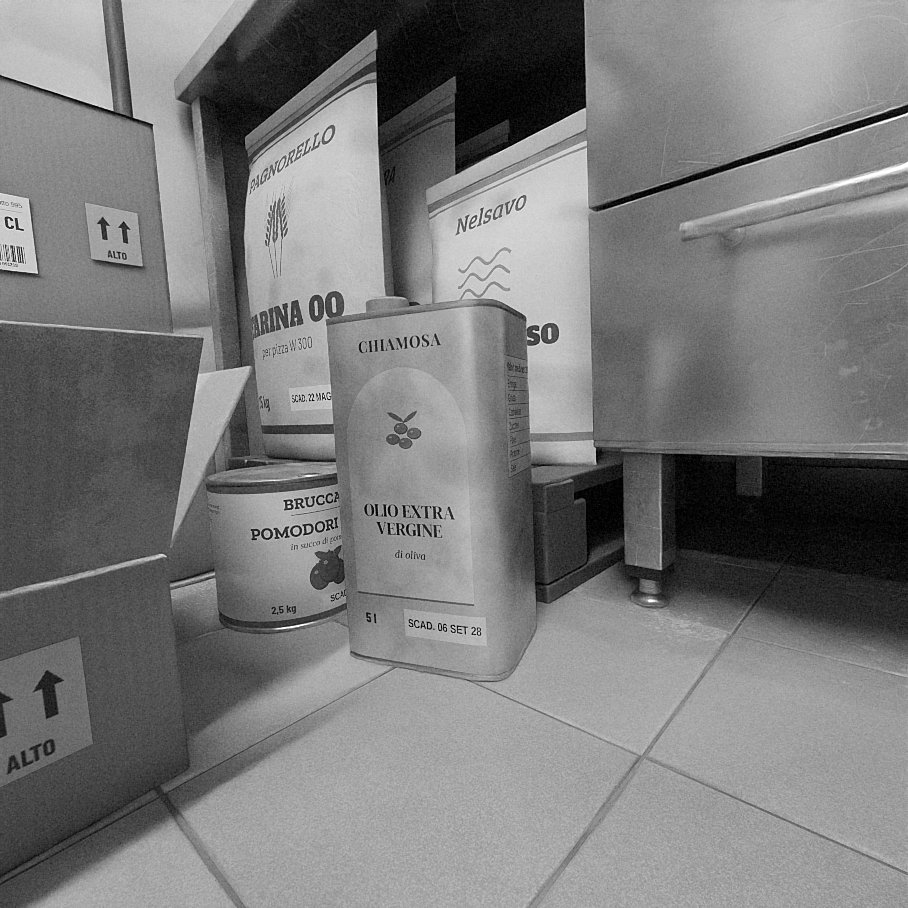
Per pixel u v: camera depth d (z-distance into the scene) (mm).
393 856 242
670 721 335
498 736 325
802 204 325
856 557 631
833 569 593
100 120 560
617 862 233
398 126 958
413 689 384
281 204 837
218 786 293
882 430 343
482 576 381
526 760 302
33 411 206
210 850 250
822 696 351
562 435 638
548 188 625
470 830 254
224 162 1081
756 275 383
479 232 695
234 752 323
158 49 981
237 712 365
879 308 338
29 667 246
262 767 307
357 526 417
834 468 821
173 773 301
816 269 358
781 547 686
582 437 637
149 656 289
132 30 949
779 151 373
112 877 238
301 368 842
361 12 795
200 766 310
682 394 429
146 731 289
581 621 487
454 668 396
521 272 640
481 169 722
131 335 217
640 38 421
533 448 661
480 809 267
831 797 264
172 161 1006
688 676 383
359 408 403
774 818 253
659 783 279
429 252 881
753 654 411
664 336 433
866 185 302
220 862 243
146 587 287
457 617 390
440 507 385
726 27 379
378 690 385
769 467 884
